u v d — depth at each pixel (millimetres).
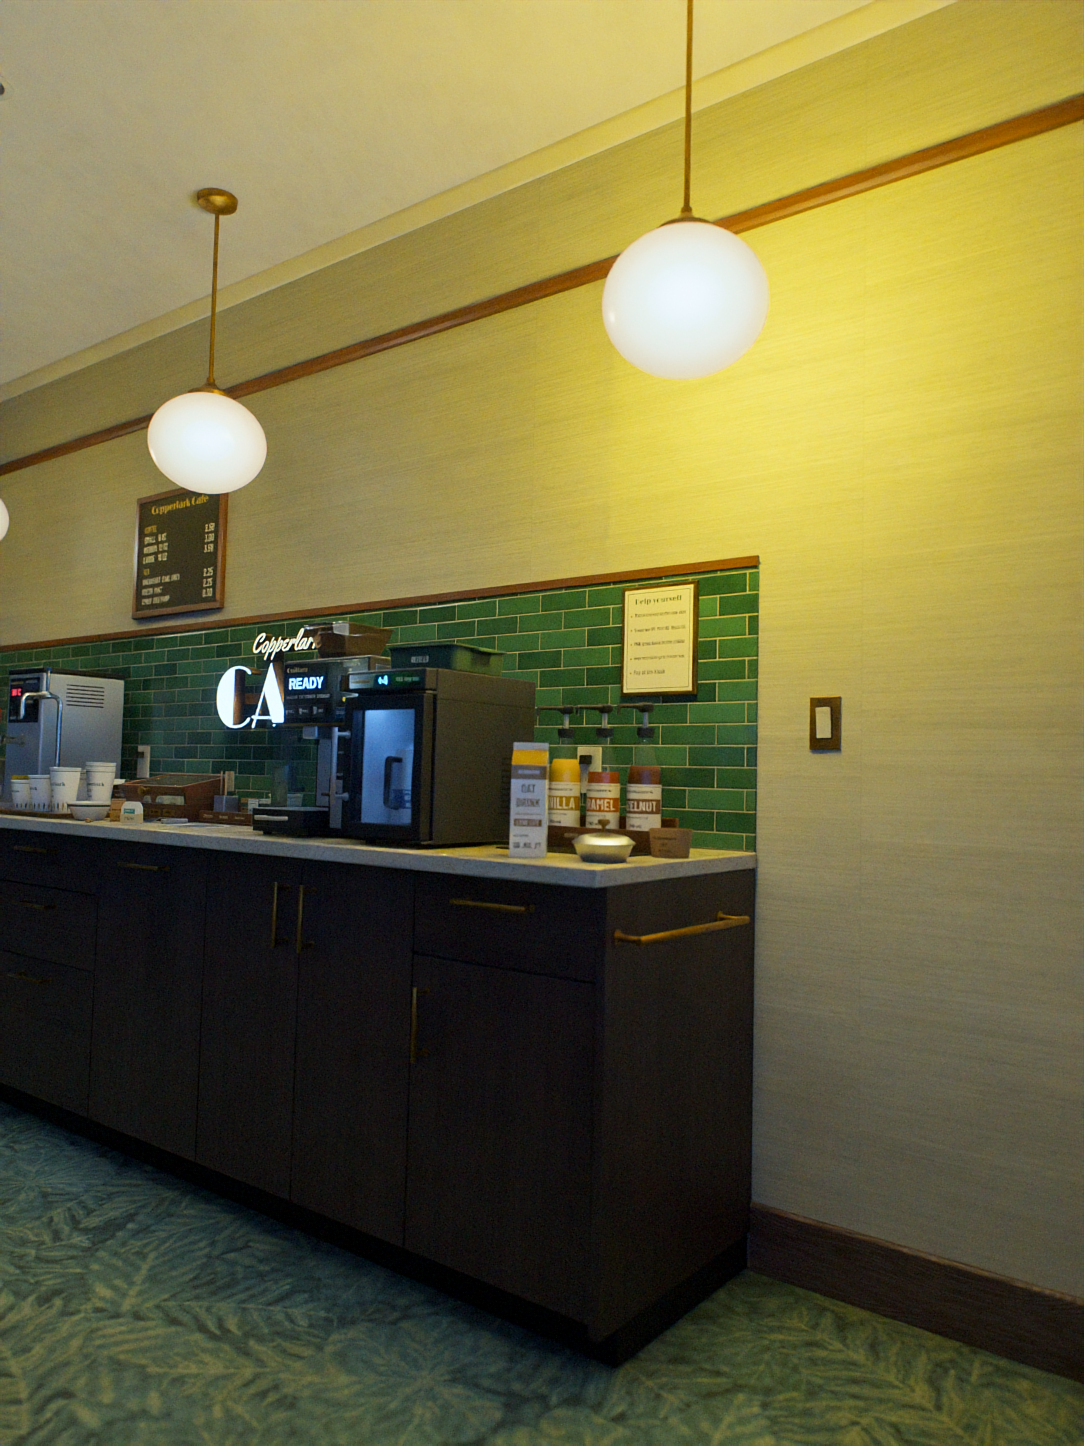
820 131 2354
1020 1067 1991
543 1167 1923
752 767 2355
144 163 2914
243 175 2960
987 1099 2023
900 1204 2112
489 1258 1987
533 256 2851
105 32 2400
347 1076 2252
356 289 3289
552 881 1893
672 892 2054
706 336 1970
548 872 1899
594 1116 1861
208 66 2506
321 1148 2289
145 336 3989
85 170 2956
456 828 2259
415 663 2350
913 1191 2098
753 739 2357
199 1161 2550
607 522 2649
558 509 2748
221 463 2934
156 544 3872
